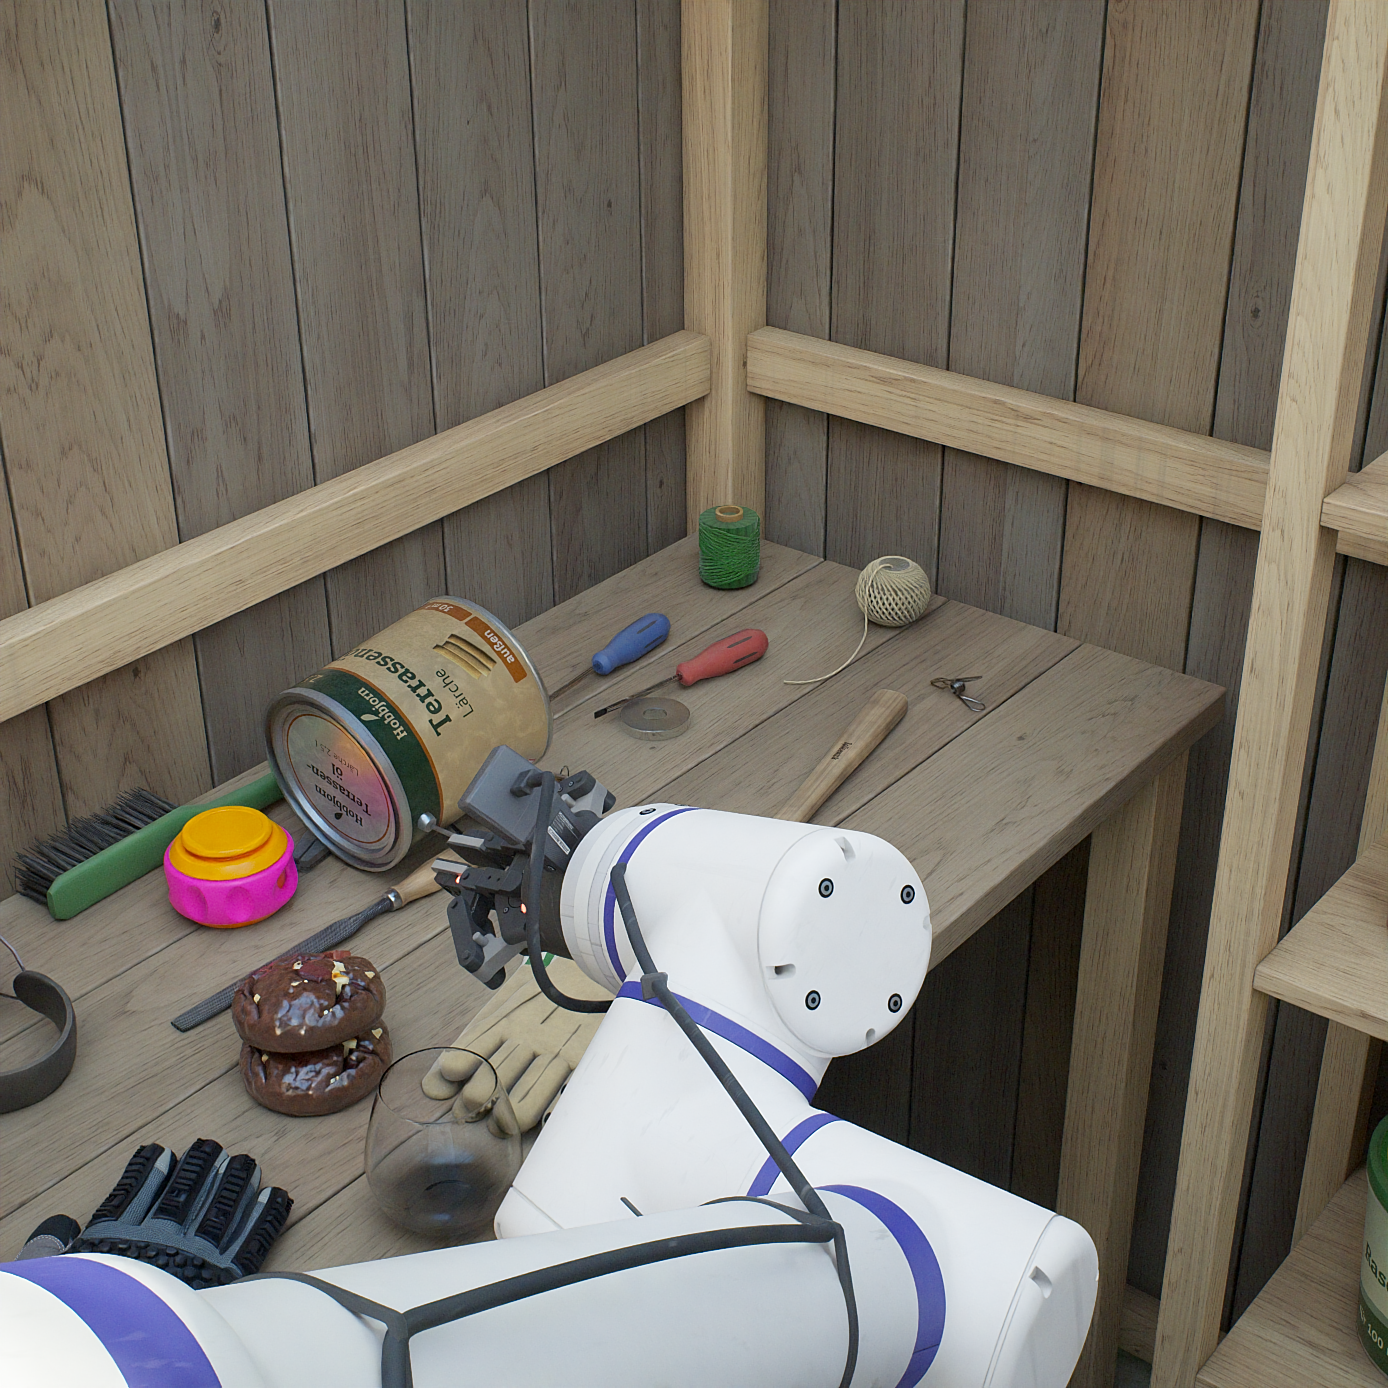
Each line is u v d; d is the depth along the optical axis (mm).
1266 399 1826
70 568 1620
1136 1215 2293
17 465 1554
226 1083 1423
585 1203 898
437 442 1877
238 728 1810
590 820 1098
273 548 1732
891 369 2026
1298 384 1389
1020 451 1964
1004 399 1955
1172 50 1758
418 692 1577
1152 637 1994
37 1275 469
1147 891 1936
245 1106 1402
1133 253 1852
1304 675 1486
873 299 2046
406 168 1771
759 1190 874
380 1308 536
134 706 1711
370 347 1799
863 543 2172
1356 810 1927
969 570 2099
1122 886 1947
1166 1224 2270
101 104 1519
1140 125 1802
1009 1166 2389
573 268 1974
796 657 1945
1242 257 1790
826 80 1984
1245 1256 2217
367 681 1573
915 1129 2462
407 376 1845
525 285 1929
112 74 1519
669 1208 889
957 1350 818
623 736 1822
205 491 1703
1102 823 1934
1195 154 1781
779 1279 714
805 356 2080
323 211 1713
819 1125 899
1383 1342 1774
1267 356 1810
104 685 1680
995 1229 841
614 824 1043
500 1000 1493
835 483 2164
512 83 1839
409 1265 589
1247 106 1739
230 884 1551
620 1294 635
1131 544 1969
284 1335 516
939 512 2099
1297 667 1472
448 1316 549
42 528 1588
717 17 1960
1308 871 1985
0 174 1472
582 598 2054
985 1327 816
